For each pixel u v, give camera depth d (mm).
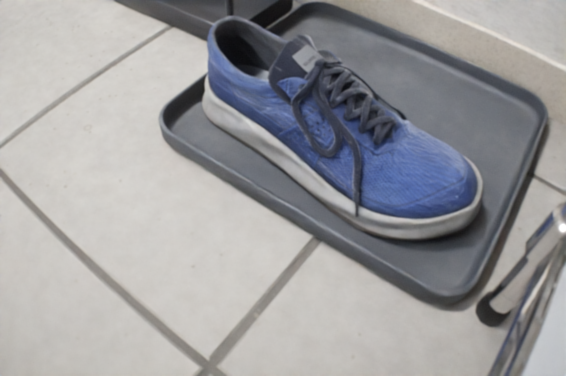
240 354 292
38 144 405
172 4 551
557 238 216
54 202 364
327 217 357
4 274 320
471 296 319
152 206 365
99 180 380
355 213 336
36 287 316
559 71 403
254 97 358
